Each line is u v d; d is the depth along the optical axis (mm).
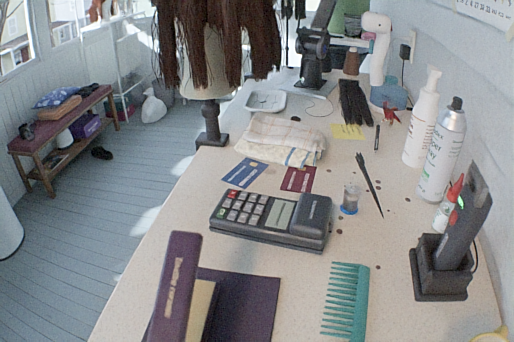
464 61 513
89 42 2507
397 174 577
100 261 1501
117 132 2679
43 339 1066
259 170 592
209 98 562
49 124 1885
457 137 421
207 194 539
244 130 721
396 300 359
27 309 1182
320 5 859
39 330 1101
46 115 1920
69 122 2002
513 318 276
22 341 1022
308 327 339
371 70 771
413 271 380
